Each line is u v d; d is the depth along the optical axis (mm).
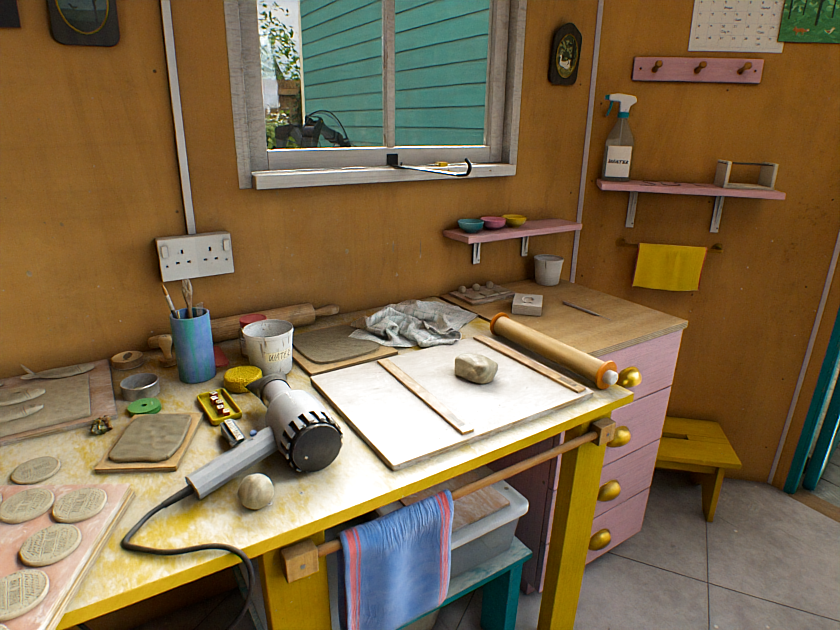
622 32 1507
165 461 738
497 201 1517
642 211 1660
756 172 1546
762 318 1682
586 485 1040
